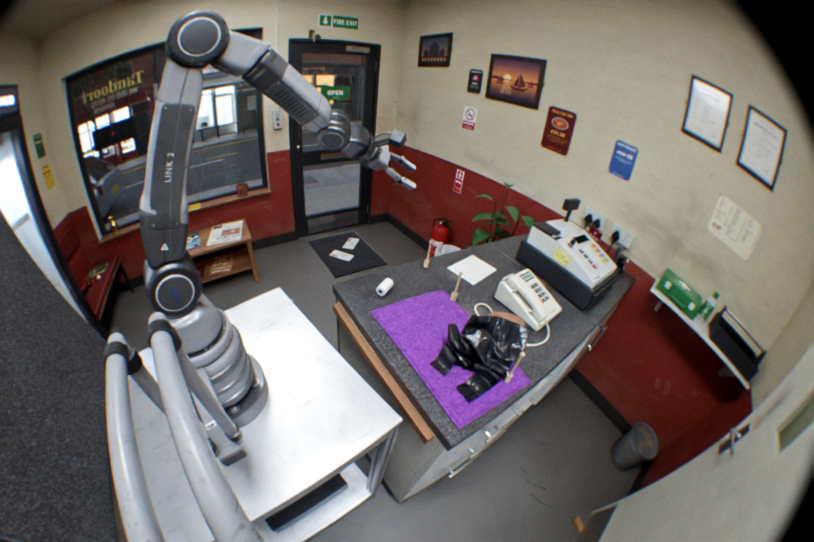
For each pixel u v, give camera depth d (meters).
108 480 0.354
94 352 0.521
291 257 2.733
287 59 1.778
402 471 0.896
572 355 1.198
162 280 0.336
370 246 2.945
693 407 0.861
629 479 1.096
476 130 1.868
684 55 0.394
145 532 0.065
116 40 0.881
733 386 0.609
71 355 0.422
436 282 0.991
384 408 0.619
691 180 0.702
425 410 0.618
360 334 0.835
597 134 1.097
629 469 1.150
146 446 0.461
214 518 0.077
